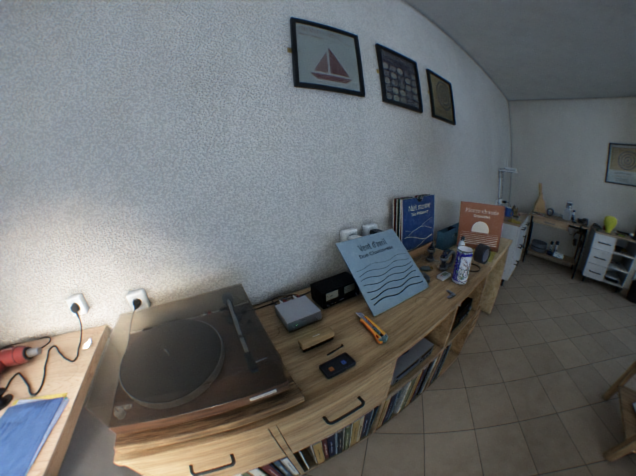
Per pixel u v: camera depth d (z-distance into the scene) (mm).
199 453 294
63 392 226
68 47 236
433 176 1254
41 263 353
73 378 273
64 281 415
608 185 1146
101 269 499
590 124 1155
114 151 450
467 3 657
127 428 214
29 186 290
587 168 1361
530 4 457
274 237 818
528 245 2400
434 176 1261
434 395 977
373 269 819
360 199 984
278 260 850
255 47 574
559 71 918
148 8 325
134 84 416
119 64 360
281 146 741
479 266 931
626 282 929
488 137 1727
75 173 387
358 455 714
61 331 411
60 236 390
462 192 1537
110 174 462
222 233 714
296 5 570
